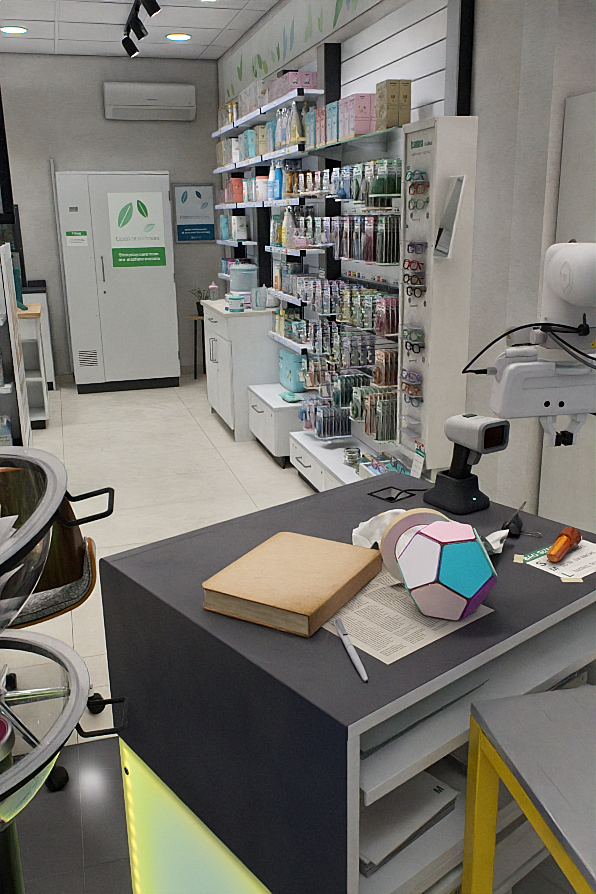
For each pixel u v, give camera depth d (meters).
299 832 0.975
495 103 2.927
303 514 1.463
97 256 6.890
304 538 1.265
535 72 2.675
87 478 4.869
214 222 7.711
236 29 6.153
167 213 6.958
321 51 4.291
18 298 6.119
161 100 7.121
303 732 0.926
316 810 0.936
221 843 1.159
